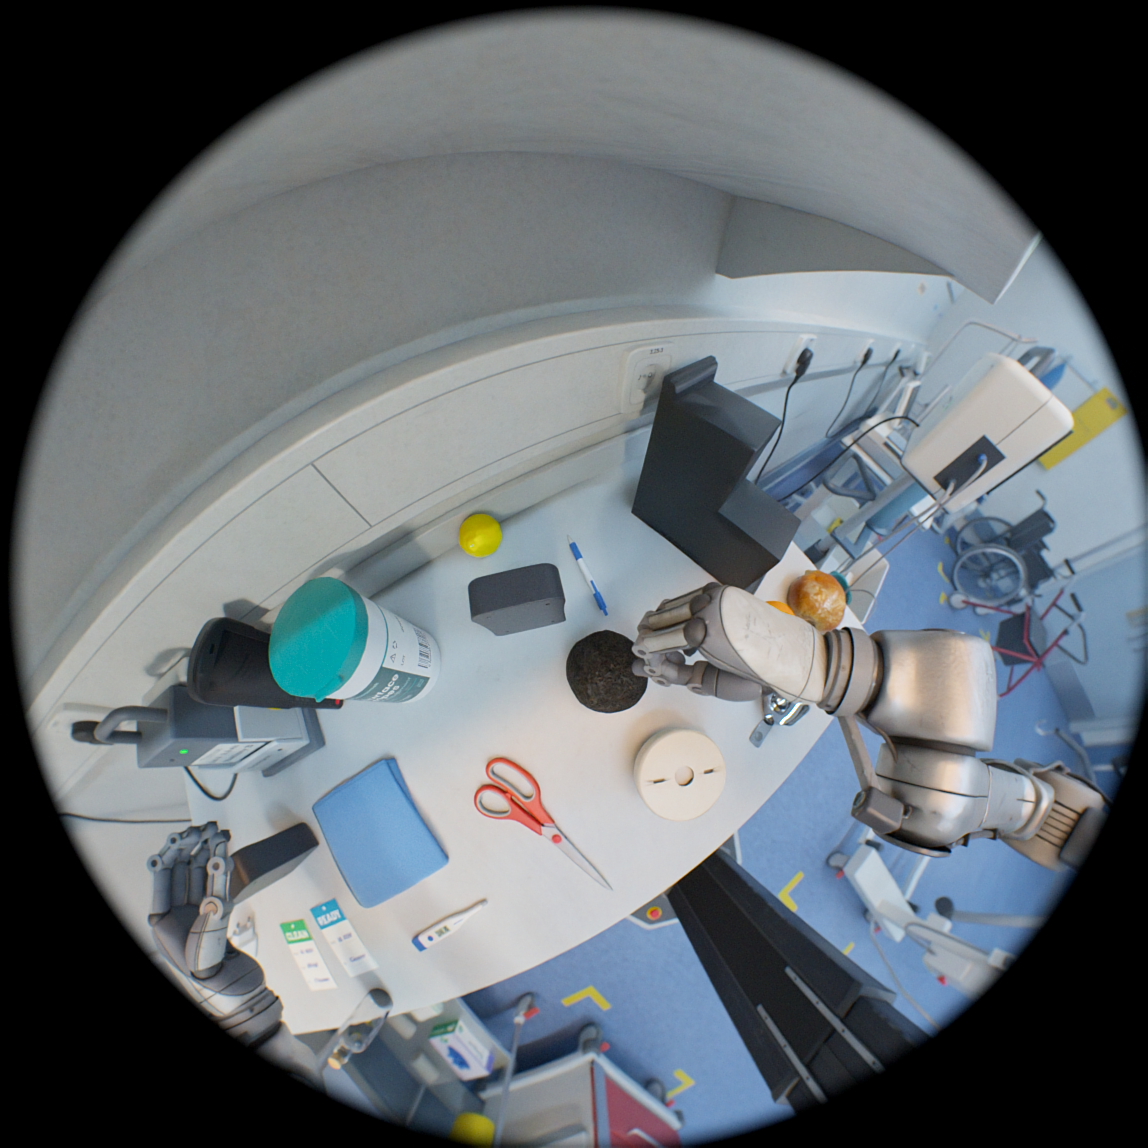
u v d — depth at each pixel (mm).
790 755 293
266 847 156
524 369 211
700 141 59
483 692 325
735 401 254
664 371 283
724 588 189
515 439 271
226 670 152
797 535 1370
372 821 234
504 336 198
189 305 57
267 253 69
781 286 304
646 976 612
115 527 85
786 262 179
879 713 117
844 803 902
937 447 254
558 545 416
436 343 193
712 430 241
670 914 594
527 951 189
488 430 243
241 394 118
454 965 172
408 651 260
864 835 735
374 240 102
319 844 216
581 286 211
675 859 244
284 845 176
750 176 90
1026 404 121
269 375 125
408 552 357
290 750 244
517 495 405
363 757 278
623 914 215
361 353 161
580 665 279
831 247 137
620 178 128
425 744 294
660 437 294
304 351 131
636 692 279
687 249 210
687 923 466
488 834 253
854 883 615
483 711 316
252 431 142
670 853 248
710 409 244
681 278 243
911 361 1350
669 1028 471
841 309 418
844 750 1016
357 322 141
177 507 120
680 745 259
